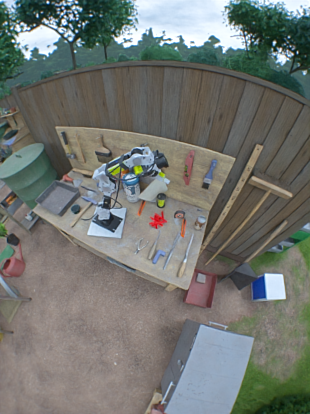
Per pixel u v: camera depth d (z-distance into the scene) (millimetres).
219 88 518
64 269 1613
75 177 1321
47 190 1145
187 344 902
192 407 513
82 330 1224
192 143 818
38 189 1198
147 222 1040
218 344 788
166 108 701
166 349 1166
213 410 482
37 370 848
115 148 977
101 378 936
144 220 1049
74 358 1026
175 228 1017
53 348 1048
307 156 532
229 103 554
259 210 980
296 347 991
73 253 1749
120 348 1153
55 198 1154
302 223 847
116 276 1617
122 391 871
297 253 1767
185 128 761
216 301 1460
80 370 957
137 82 624
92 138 972
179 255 903
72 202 1109
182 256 899
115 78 633
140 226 1020
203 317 1361
